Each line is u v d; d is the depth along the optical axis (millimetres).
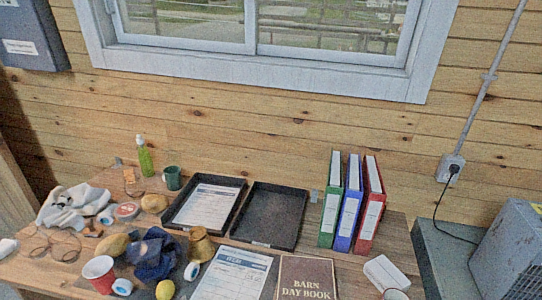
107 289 849
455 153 1043
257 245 1055
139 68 1142
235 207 1199
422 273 1100
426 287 1045
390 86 979
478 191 1139
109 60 1151
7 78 1333
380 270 936
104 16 1116
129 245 964
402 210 1264
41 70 1173
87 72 1224
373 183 947
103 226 1100
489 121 992
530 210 806
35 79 1302
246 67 1049
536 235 727
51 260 959
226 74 1079
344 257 1030
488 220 1200
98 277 801
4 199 1529
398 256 1046
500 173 1081
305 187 1313
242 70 1058
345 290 917
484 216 1200
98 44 1124
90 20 1078
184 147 1331
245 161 1301
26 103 1391
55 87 1313
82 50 1173
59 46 1156
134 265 957
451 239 1146
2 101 1417
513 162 1049
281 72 1032
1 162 1343
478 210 1185
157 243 915
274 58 1095
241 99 1141
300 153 1217
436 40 879
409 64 978
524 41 850
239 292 892
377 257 983
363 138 1121
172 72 1121
